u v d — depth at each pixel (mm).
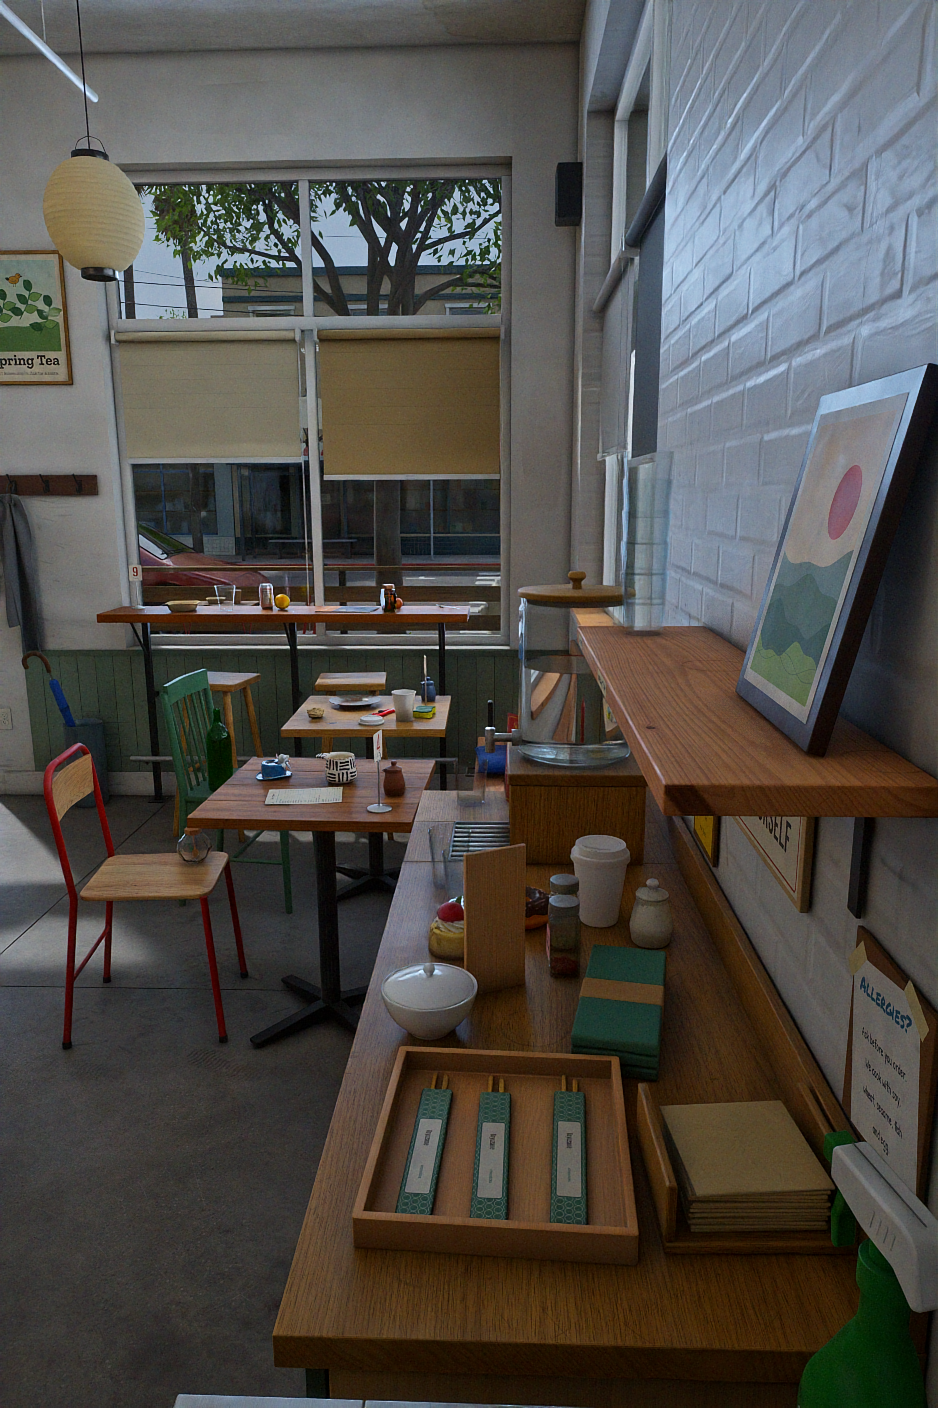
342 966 3276
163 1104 2538
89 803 4954
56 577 4936
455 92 4384
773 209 1186
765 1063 1121
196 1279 1970
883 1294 533
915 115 776
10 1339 1832
